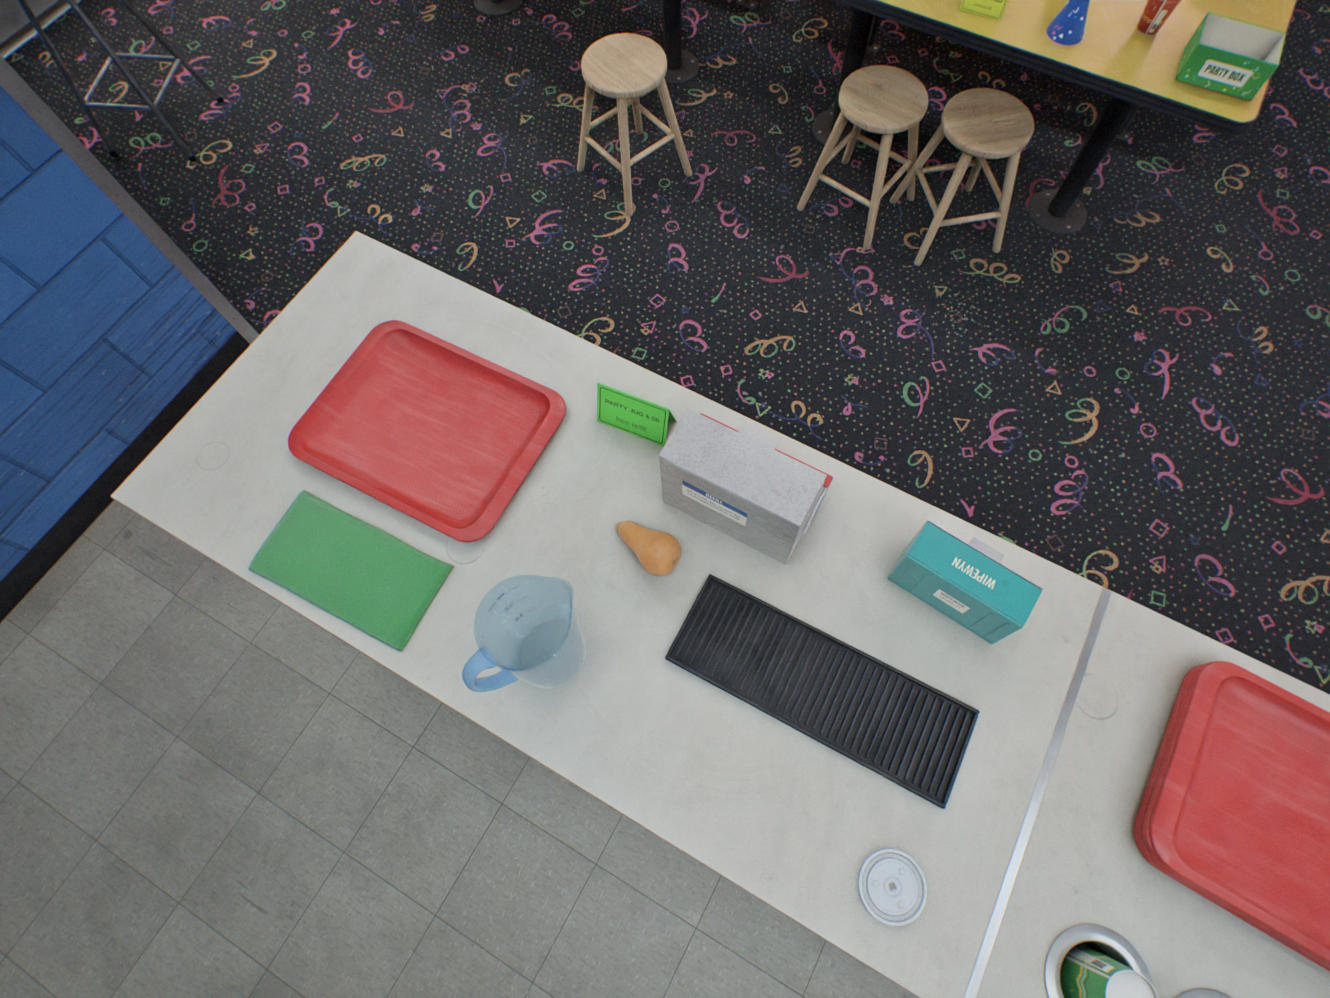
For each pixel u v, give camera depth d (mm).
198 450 1219
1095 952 927
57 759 1984
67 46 3106
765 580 1123
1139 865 967
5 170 1665
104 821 1922
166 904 1846
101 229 1902
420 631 1096
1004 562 1131
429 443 1216
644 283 2593
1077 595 1110
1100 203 2720
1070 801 998
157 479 1198
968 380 2427
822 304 2552
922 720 1037
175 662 2084
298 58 3065
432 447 1213
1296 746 987
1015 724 1037
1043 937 935
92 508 2229
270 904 1844
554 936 1812
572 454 1210
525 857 1881
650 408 1160
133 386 2174
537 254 2648
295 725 2013
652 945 1803
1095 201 2724
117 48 3098
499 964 1790
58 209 1794
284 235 2692
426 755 1980
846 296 2564
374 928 1822
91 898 1853
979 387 2416
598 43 2421
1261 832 947
